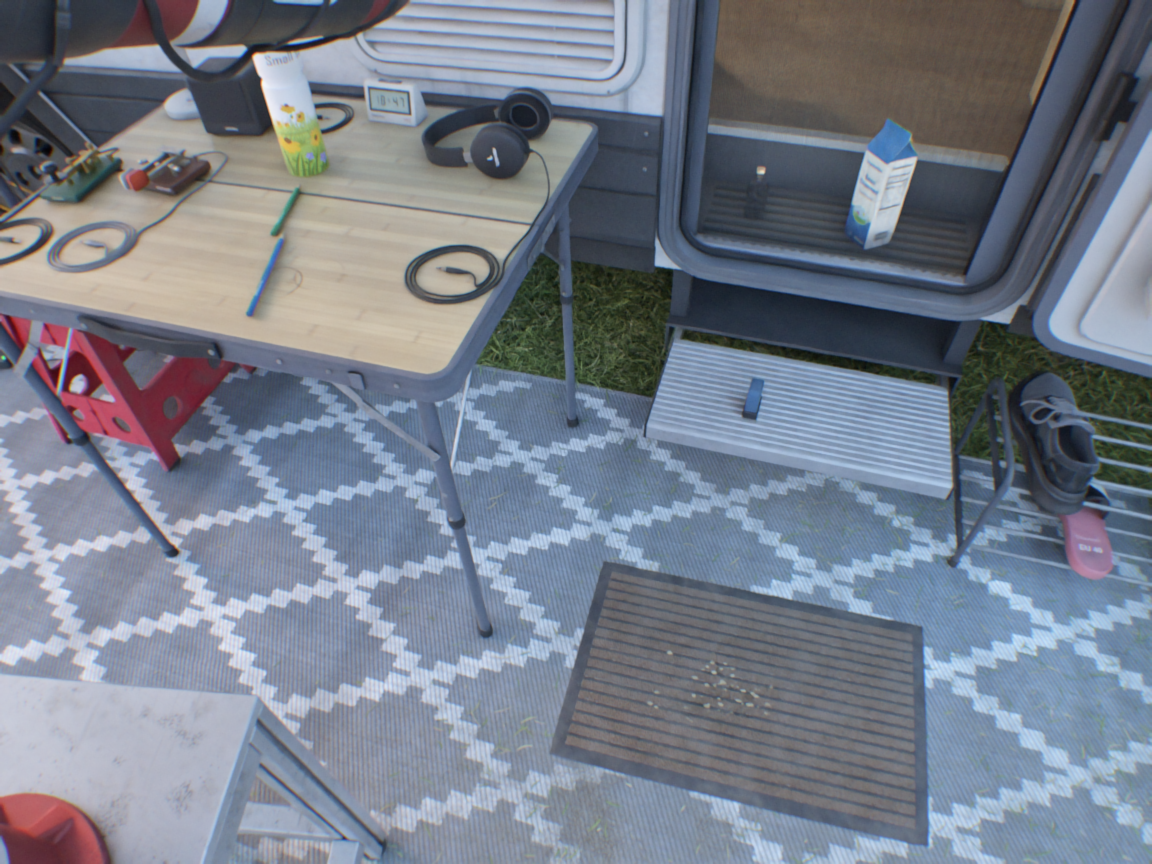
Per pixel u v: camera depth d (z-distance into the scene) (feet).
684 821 3.614
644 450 5.251
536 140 3.684
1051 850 3.441
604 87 3.775
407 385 2.584
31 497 5.102
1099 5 2.996
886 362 4.619
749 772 3.745
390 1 1.994
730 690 4.042
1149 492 3.947
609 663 4.169
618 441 5.310
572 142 3.659
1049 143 3.470
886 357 4.639
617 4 3.445
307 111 3.317
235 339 2.707
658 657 4.185
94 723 2.183
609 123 3.907
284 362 2.702
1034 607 4.323
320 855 3.540
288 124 3.309
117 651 4.289
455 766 3.819
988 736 3.833
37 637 4.356
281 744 2.444
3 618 4.447
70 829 1.947
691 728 3.908
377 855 3.423
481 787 3.746
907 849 3.486
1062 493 3.779
